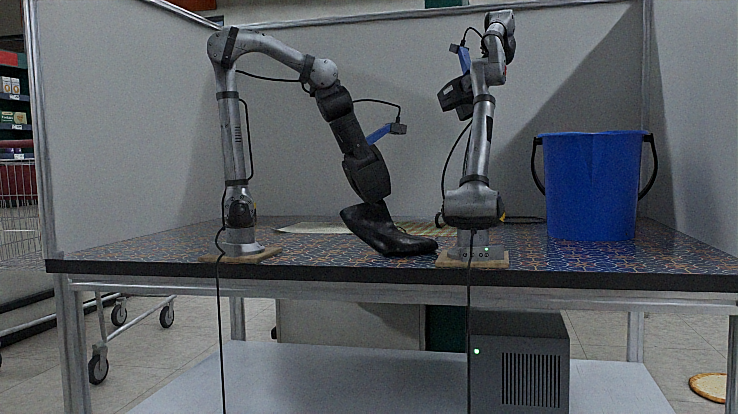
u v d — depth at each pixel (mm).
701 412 1994
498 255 1120
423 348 2154
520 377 1466
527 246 1331
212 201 2088
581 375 1770
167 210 1806
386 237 1259
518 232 1563
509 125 1937
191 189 1947
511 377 1471
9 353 2794
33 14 1261
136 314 3457
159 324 3237
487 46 1306
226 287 1236
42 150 1289
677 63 1518
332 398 1650
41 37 1308
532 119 1918
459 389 1691
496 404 1488
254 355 2024
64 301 1339
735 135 1139
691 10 1401
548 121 1907
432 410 1557
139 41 1666
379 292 1157
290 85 2104
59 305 1332
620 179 1355
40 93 1281
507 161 1950
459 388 1698
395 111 2023
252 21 7656
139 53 1666
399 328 2167
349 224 1311
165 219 1796
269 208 2171
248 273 1199
